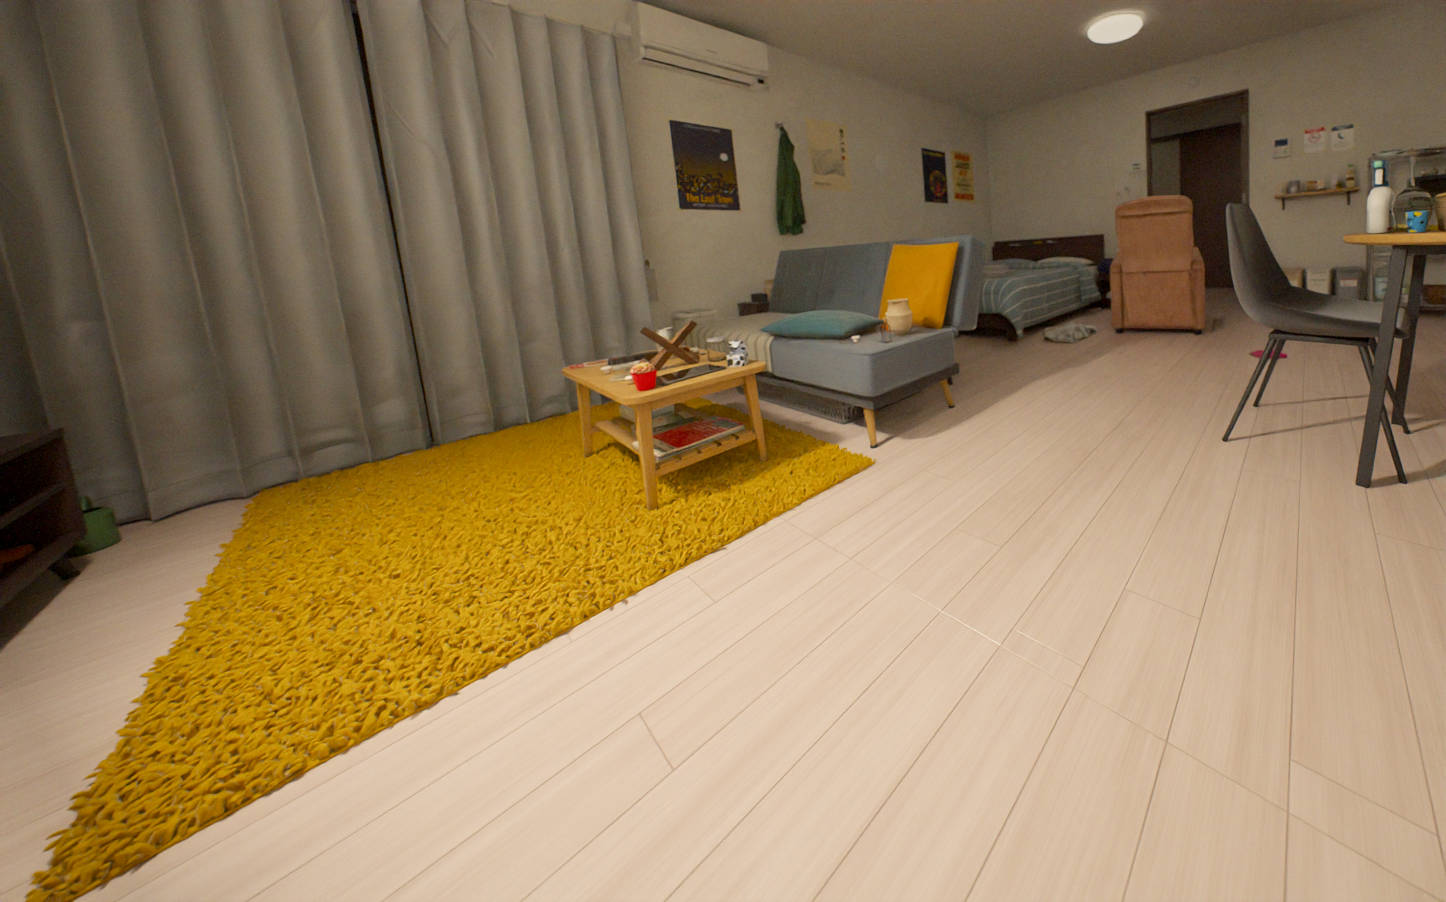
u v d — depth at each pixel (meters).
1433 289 3.285
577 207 2.465
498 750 0.729
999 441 1.751
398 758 0.727
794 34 3.323
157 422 1.563
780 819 0.616
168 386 1.588
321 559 1.242
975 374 2.683
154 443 1.553
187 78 1.625
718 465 1.660
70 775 0.734
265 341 1.741
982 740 0.697
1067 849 0.566
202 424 1.636
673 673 0.846
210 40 1.618
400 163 1.978
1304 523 1.154
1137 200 3.253
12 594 1.037
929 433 1.870
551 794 0.663
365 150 1.903
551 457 1.830
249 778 0.687
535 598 1.023
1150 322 3.421
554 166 2.412
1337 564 1.009
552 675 0.859
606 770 0.690
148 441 1.540
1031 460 1.582
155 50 1.561
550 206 2.399
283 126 1.768
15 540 1.223
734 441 1.581
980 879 0.545
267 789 0.687
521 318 2.285
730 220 3.248
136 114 1.546
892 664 0.836
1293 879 0.528
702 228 3.099
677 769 0.685
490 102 2.208
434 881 0.575
